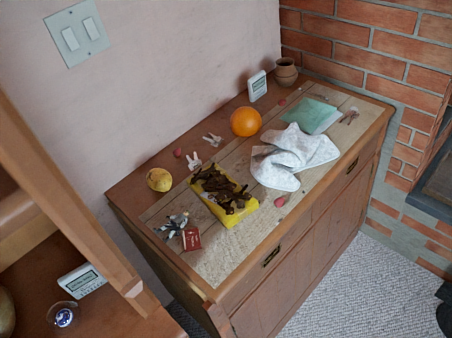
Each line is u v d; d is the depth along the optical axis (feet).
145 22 2.649
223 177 2.821
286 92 3.791
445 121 4.016
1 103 1.009
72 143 2.654
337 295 4.599
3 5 1.905
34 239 2.740
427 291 4.431
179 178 3.095
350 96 3.579
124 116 2.909
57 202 1.309
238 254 2.468
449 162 4.250
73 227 1.420
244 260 2.430
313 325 4.369
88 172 2.887
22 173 1.155
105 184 3.081
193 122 3.574
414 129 3.445
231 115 3.387
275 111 3.574
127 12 2.500
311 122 3.329
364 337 4.164
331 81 3.879
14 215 1.231
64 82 2.391
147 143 3.238
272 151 3.103
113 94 2.734
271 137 3.189
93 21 2.324
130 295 1.948
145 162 3.312
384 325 4.224
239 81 3.818
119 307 2.303
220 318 2.573
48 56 2.228
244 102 3.768
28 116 2.306
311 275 4.206
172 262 2.590
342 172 3.243
